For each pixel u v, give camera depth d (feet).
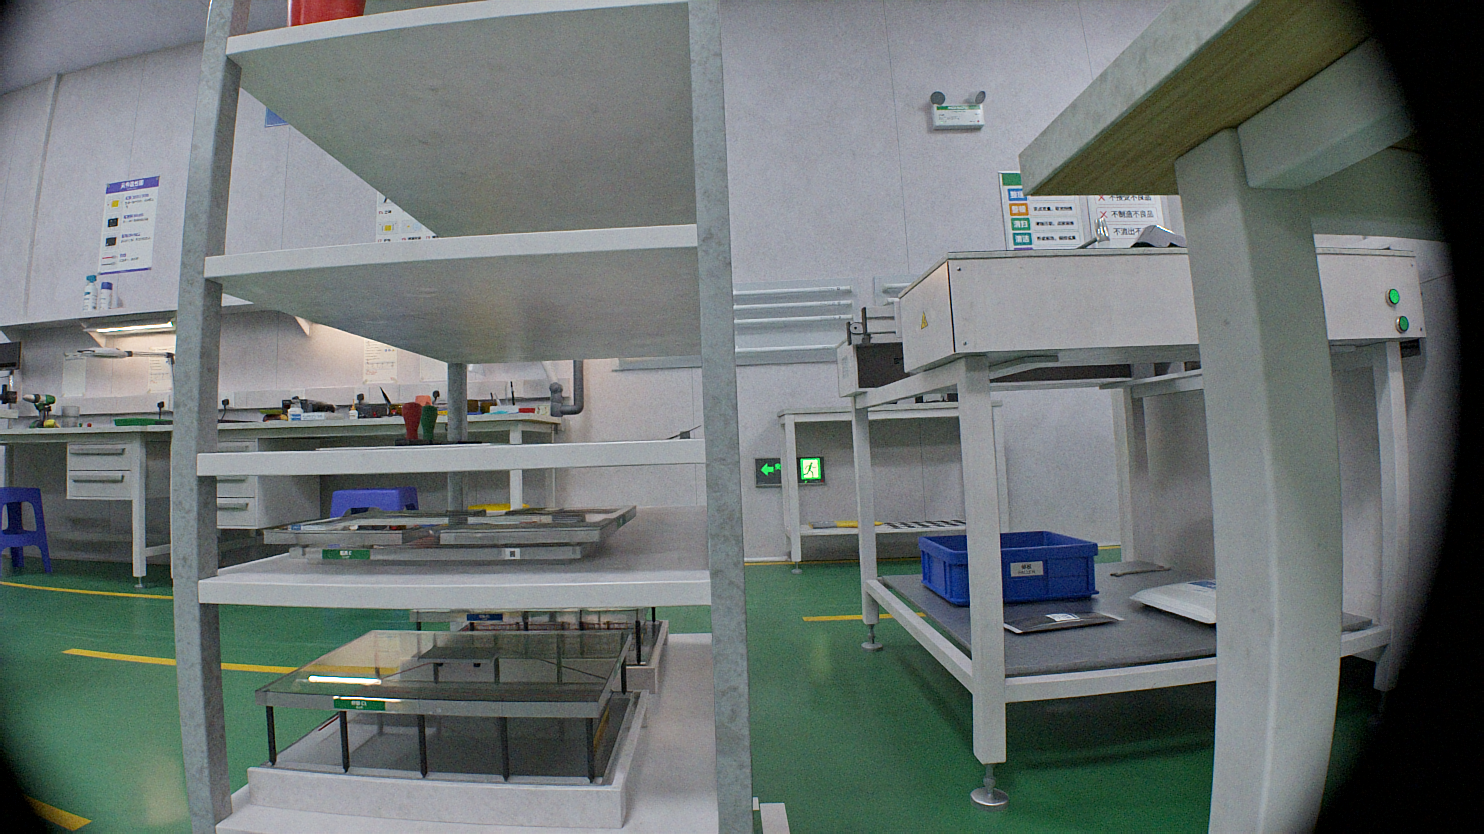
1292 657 0.802
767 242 11.579
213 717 1.611
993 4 11.788
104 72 12.713
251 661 6.024
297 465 1.628
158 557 11.628
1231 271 0.890
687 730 2.241
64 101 12.720
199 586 1.613
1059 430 11.019
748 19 11.991
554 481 11.054
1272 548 0.822
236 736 4.298
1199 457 5.610
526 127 2.342
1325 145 0.711
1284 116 0.774
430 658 1.975
